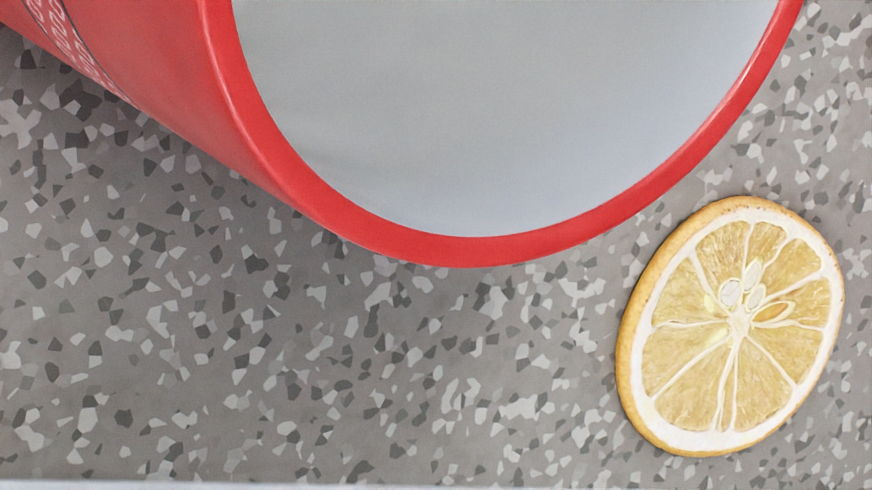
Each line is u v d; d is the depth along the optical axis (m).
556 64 0.285
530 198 0.263
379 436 0.375
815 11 0.397
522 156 0.273
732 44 0.267
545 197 0.263
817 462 0.434
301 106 0.293
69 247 0.333
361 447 0.374
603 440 0.402
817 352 0.420
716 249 0.399
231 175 0.344
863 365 0.432
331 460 0.372
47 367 0.338
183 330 0.348
